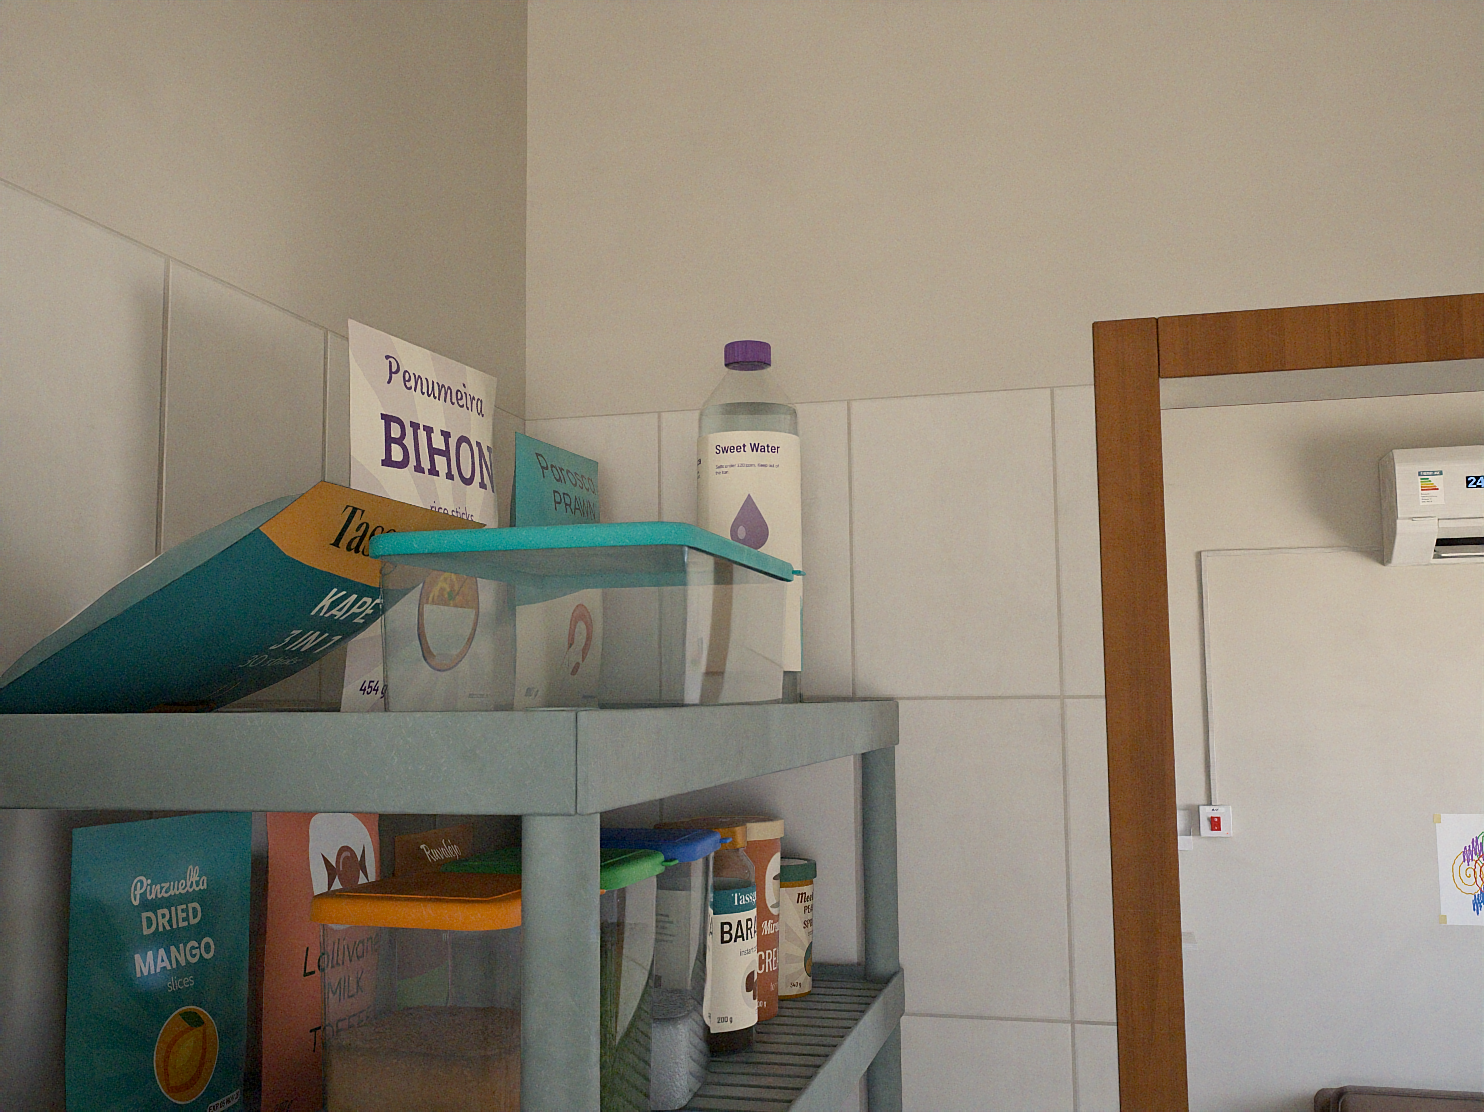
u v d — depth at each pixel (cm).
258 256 106.4
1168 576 418.6
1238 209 136.8
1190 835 410.0
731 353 123.0
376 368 99.2
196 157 99.5
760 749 84.7
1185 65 139.4
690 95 152.5
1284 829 404.0
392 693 99.4
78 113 88.2
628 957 82.9
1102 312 139.2
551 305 154.3
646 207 152.6
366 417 97.9
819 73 149.0
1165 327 136.9
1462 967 389.2
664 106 153.2
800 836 141.9
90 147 89.1
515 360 151.8
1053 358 140.0
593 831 58.4
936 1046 136.6
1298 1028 398.2
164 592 72.5
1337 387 141.5
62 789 63.4
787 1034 113.3
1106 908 133.8
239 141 104.6
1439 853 393.2
